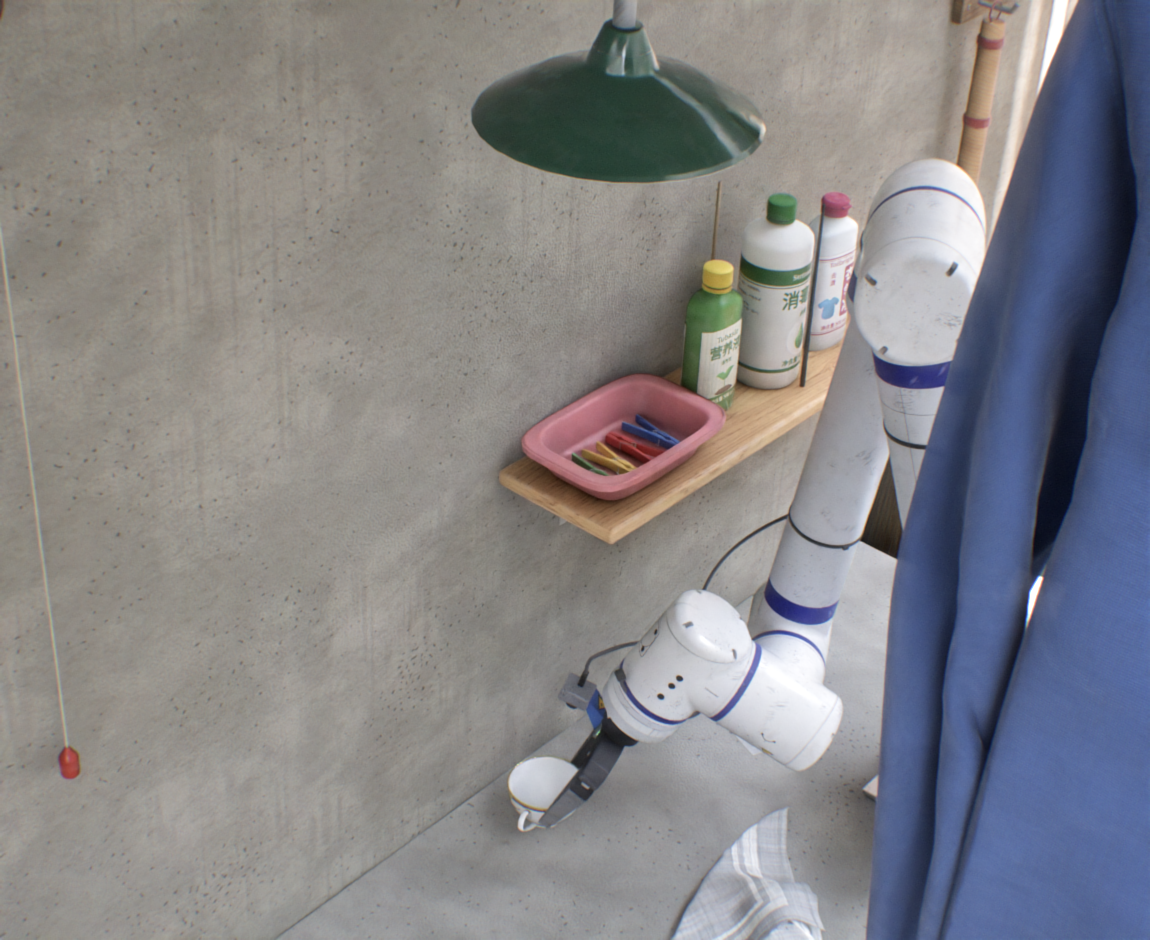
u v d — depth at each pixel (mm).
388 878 2322
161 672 1916
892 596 783
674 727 2254
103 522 1776
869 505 2216
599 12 2033
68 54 1546
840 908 2318
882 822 836
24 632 1755
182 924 2101
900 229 1880
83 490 1742
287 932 2245
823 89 2430
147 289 1706
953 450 744
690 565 2649
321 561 2039
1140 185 629
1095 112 638
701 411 2260
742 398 2369
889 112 2579
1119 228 658
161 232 1693
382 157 1868
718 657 2169
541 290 2146
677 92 1576
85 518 1757
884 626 2770
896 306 1861
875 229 1922
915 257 1832
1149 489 672
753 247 2295
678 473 2227
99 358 1695
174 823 2023
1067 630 715
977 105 2655
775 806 2456
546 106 1562
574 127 1542
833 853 2393
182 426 1805
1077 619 710
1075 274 666
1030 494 709
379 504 2076
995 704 766
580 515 2153
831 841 2410
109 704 1877
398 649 2206
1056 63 642
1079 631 711
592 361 2277
